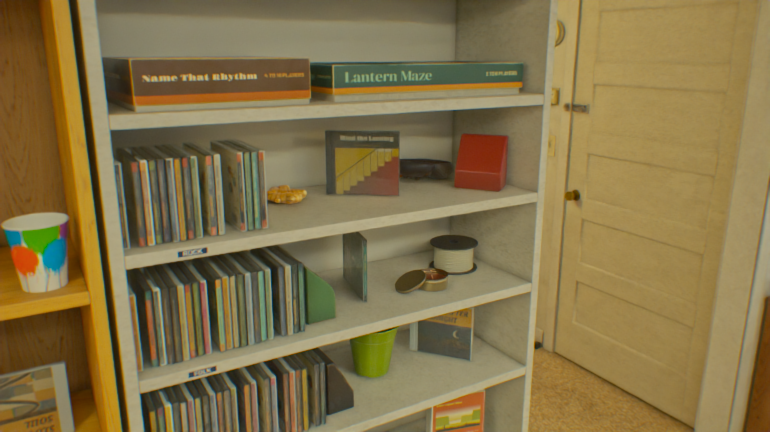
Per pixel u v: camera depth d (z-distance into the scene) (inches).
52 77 35.50
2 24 36.80
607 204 122.73
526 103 44.82
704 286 106.61
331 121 49.34
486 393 56.53
